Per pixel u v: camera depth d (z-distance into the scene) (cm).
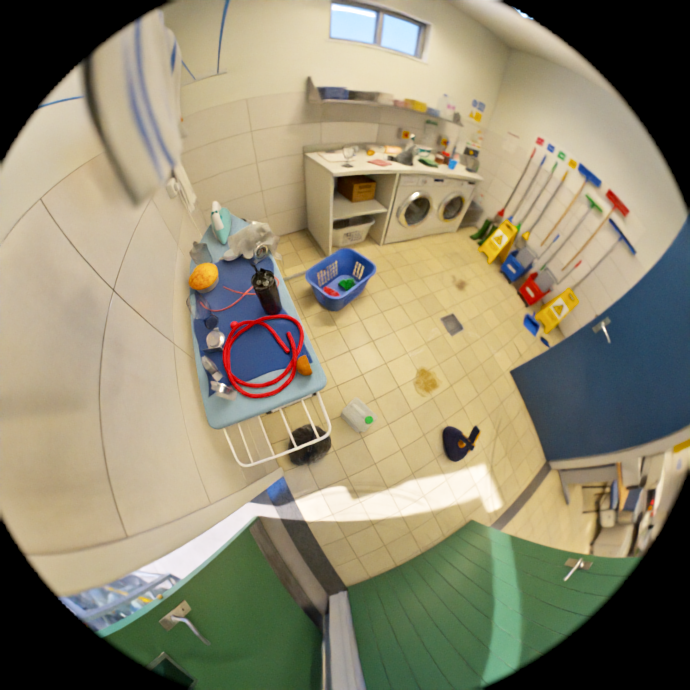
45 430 7.9
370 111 117.9
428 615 35.1
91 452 15.0
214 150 106.1
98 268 26.4
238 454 74.0
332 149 145.7
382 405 141.7
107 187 25.8
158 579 51.7
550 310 163.5
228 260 76.3
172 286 68.4
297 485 116.1
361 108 113.7
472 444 99.9
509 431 130.1
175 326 63.5
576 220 107.6
